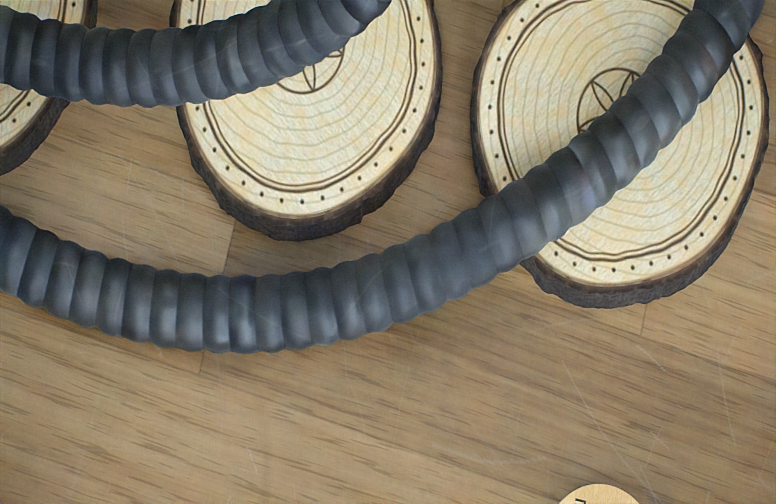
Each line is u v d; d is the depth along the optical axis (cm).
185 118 60.7
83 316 59.1
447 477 59.4
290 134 60.6
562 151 59.0
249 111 60.8
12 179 61.4
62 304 59.1
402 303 58.5
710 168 60.4
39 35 59.5
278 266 60.8
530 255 59.0
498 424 59.8
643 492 59.3
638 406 59.9
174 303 58.9
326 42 56.5
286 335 58.9
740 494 59.3
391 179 60.3
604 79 61.1
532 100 60.9
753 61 61.2
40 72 59.4
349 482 59.3
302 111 60.8
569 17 61.5
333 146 60.5
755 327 60.5
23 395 59.9
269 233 60.7
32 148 61.4
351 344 60.3
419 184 61.4
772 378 60.1
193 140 60.6
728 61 60.0
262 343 59.0
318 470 59.4
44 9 61.6
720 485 59.4
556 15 61.5
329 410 59.8
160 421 59.7
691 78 59.5
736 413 59.9
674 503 59.2
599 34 61.4
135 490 59.3
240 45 57.6
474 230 58.4
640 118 59.0
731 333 60.4
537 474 59.4
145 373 60.1
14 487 59.3
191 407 59.8
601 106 60.9
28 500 59.2
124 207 61.2
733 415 59.9
